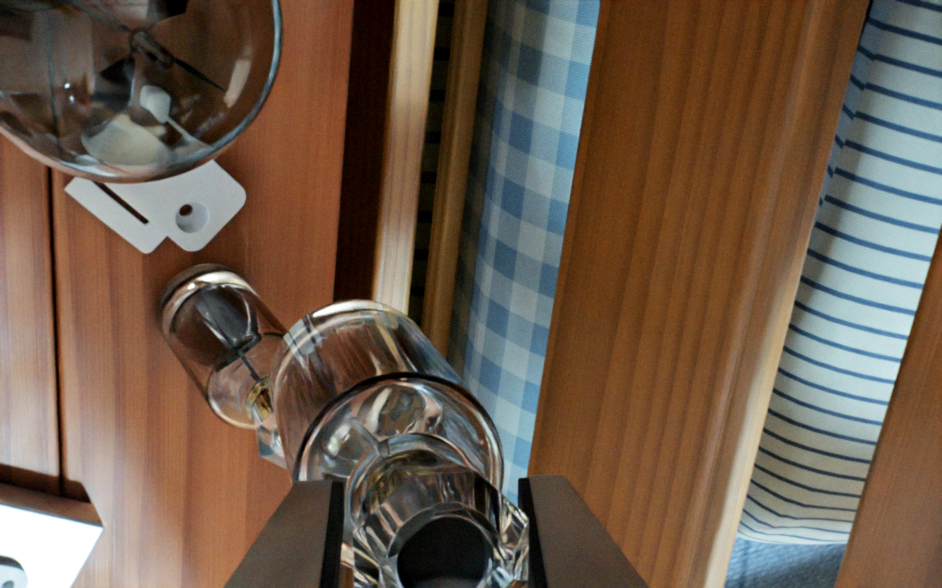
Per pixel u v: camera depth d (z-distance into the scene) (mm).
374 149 626
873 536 359
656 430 445
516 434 665
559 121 589
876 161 556
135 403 487
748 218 389
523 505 201
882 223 559
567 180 597
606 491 478
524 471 669
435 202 730
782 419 605
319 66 466
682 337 425
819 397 593
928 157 547
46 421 470
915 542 345
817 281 579
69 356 463
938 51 535
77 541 479
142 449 498
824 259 575
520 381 653
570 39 572
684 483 434
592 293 470
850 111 567
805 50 361
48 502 475
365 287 656
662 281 431
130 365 479
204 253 475
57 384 471
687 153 411
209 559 540
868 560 362
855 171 562
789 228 389
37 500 471
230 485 529
